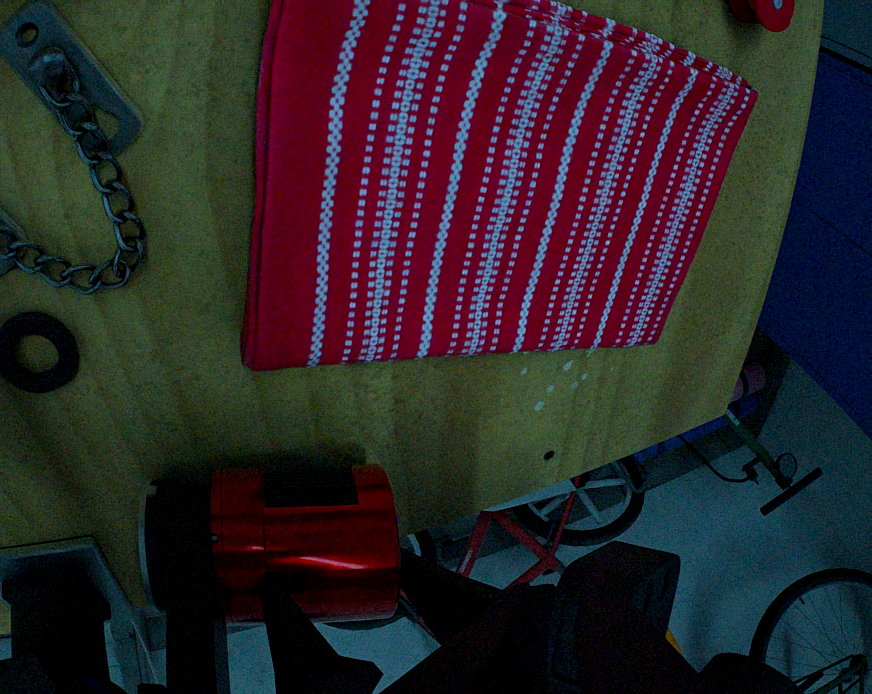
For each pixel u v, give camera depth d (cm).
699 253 33.6
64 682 23.0
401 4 17.9
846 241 117.0
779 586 174.3
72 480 27.3
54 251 20.5
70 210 19.8
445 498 38.9
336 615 26.9
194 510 26.1
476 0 19.1
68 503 28.1
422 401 32.7
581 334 31.9
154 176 20.5
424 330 27.7
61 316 22.2
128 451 27.6
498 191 24.9
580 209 27.0
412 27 18.8
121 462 27.9
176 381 26.4
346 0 17.1
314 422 30.9
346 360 26.9
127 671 155.4
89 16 15.8
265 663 167.0
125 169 19.9
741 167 30.6
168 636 20.9
